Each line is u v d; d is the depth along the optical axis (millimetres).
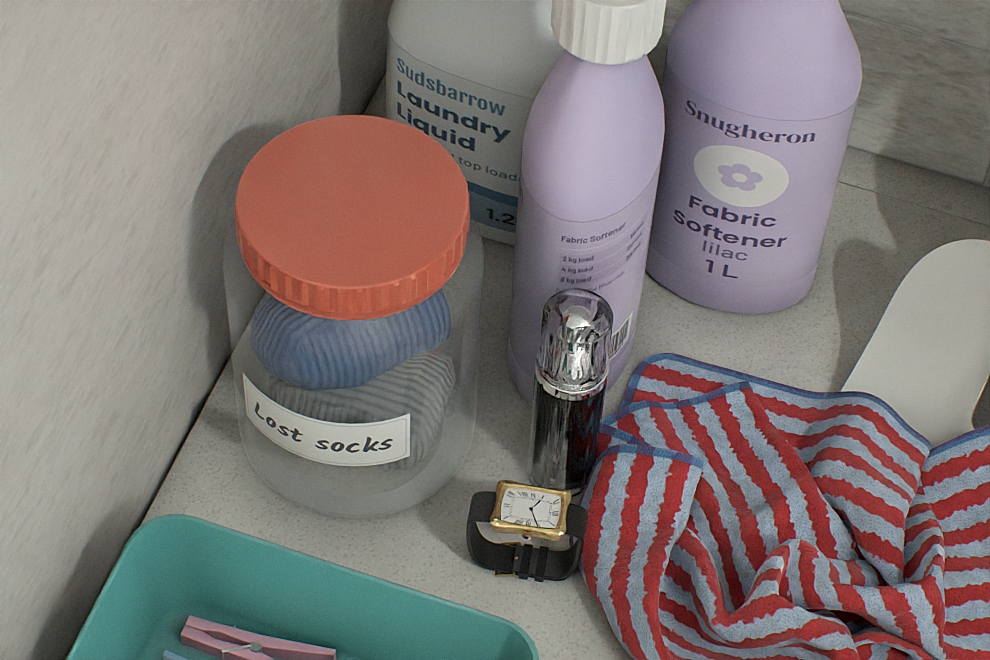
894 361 1076
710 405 1067
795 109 988
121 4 812
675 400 1074
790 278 1094
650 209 990
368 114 1199
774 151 1011
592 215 943
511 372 1072
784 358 1099
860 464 1013
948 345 1065
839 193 1177
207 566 950
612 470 1012
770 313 1118
